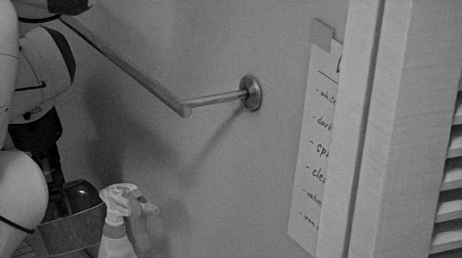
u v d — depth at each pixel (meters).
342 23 1.333
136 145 1.805
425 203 0.864
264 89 1.487
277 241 1.520
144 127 1.773
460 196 0.893
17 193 1.401
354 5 0.830
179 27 1.638
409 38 0.792
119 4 1.775
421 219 0.869
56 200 1.787
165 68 1.690
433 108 0.829
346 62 0.849
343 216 0.885
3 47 1.223
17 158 1.428
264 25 1.464
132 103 1.793
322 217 0.905
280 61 1.448
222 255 1.643
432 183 0.859
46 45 1.617
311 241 1.450
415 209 0.862
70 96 1.975
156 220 1.791
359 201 0.865
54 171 1.755
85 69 1.910
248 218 1.570
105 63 1.845
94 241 1.840
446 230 0.900
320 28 1.363
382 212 0.848
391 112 0.815
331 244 0.902
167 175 1.738
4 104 1.272
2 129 1.299
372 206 0.851
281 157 1.481
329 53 1.357
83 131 1.956
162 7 1.668
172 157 1.716
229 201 1.603
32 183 1.418
